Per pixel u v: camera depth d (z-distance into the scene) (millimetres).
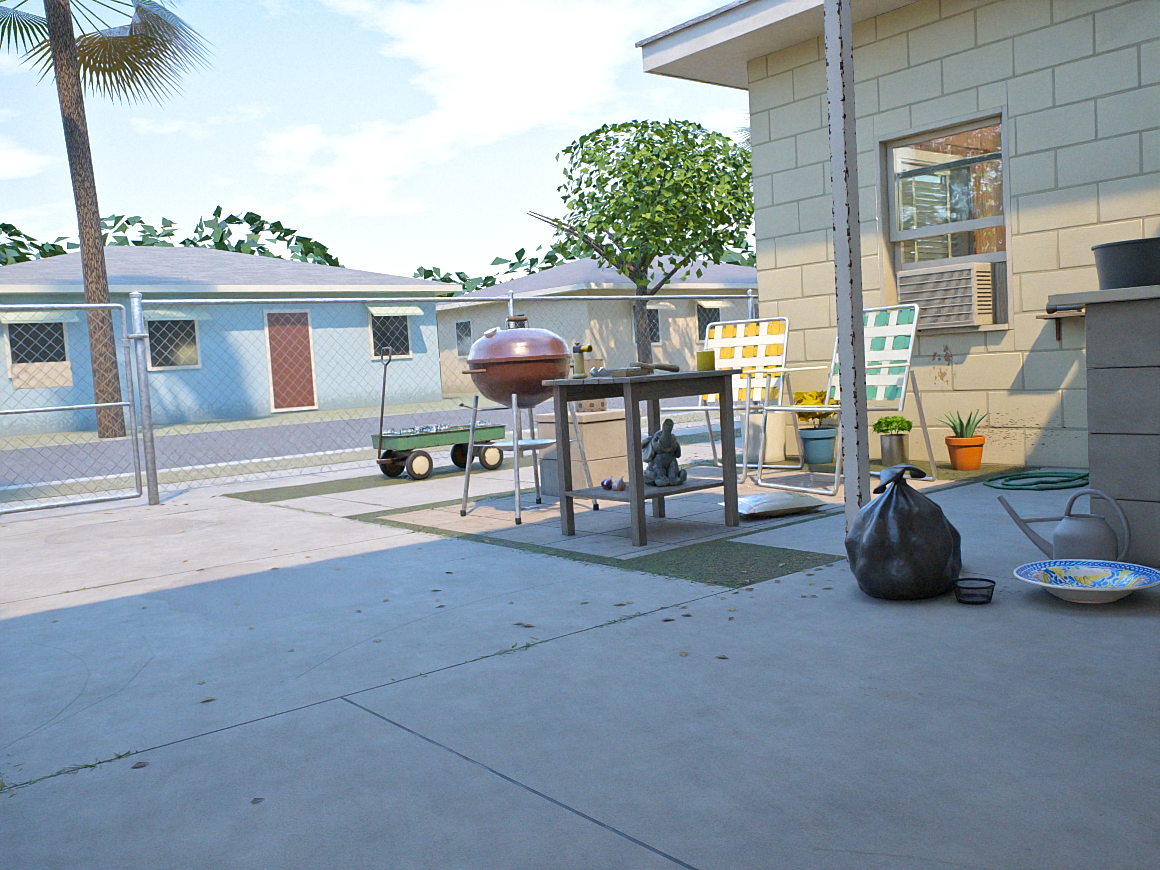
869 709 1911
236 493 6306
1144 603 2532
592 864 1386
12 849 1538
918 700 1944
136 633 2850
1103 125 4870
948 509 4113
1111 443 2964
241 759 1850
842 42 3081
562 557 3588
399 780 1711
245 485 6756
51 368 5598
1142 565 2927
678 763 1712
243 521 5012
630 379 3622
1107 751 1656
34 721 2135
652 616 2695
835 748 1736
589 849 1429
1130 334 2896
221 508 5587
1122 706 1849
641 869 1364
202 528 4854
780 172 6391
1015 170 5222
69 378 5657
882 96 5780
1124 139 4803
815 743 1763
